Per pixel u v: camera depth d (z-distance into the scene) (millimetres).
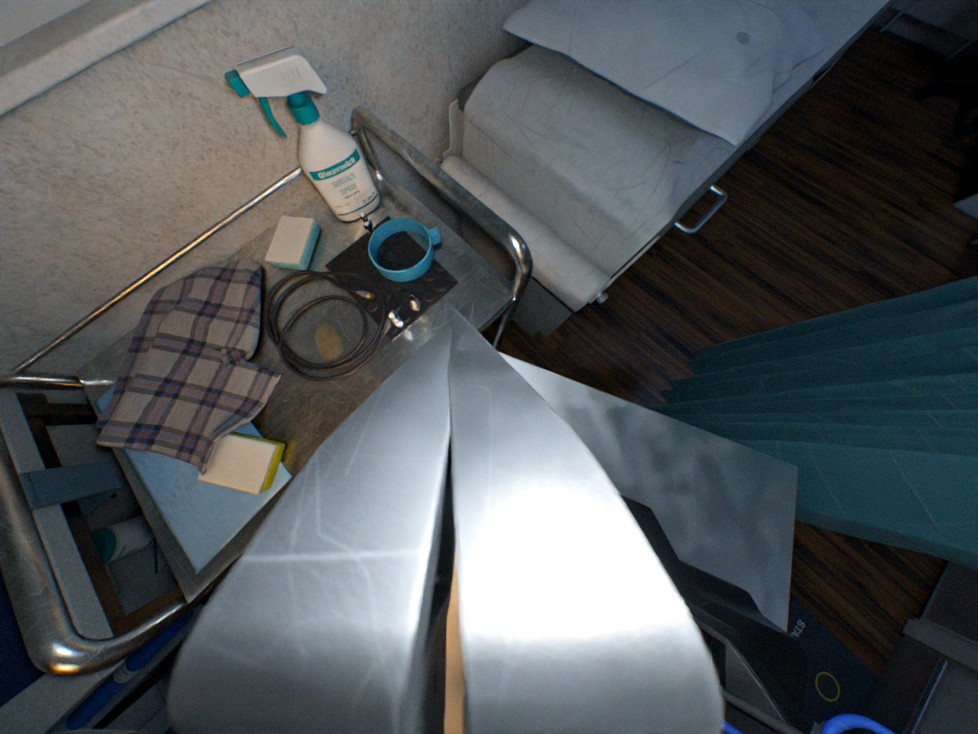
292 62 271
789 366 632
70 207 330
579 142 498
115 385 399
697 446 352
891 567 996
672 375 1214
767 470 341
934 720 798
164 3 267
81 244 359
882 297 1280
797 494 459
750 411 627
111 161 328
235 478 333
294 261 416
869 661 926
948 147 1510
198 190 408
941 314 456
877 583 984
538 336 1285
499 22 559
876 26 1809
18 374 352
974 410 326
